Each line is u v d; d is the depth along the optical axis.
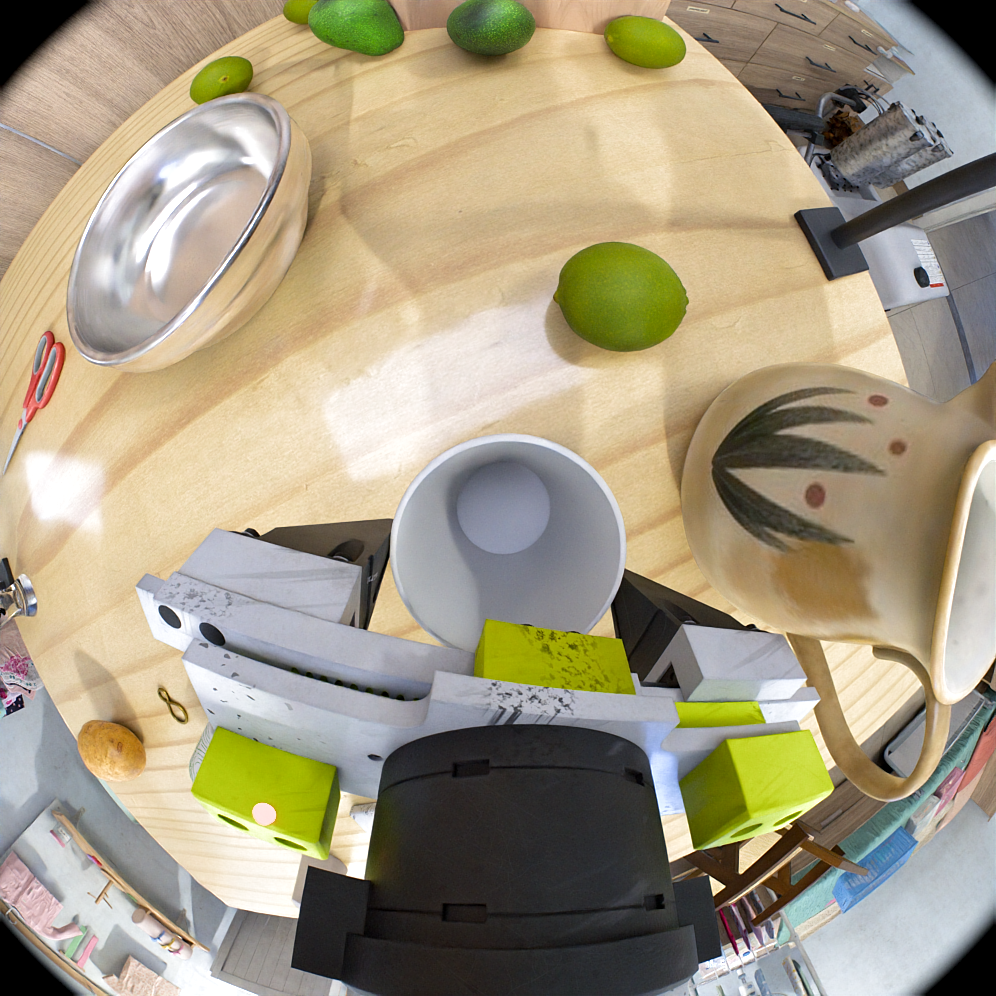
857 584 0.112
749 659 0.101
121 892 0.492
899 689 0.285
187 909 0.730
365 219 0.226
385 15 0.150
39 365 0.225
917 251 0.673
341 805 0.288
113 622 0.265
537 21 0.184
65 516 0.251
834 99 0.502
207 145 0.158
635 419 0.246
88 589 0.261
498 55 0.201
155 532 0.253
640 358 0.241
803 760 0.066
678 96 0.206
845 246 0.207
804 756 0.067
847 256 0.215
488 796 0.054
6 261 0.213
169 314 0.196
